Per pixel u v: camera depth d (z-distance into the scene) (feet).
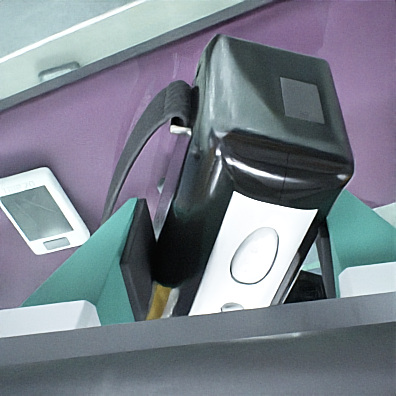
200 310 0.511
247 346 0.217
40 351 0.314
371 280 0.353
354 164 0.450
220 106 0.458
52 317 0.376
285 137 0.443
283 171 0.432
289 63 0.526
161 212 0.596
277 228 0.446
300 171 0.434
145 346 0.303
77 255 0.473
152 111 0.539
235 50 0.519
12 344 0.323
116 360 0.223
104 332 0.319
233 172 0.429
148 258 0.535
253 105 0.463
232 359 0.209
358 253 0.404
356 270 0.364
